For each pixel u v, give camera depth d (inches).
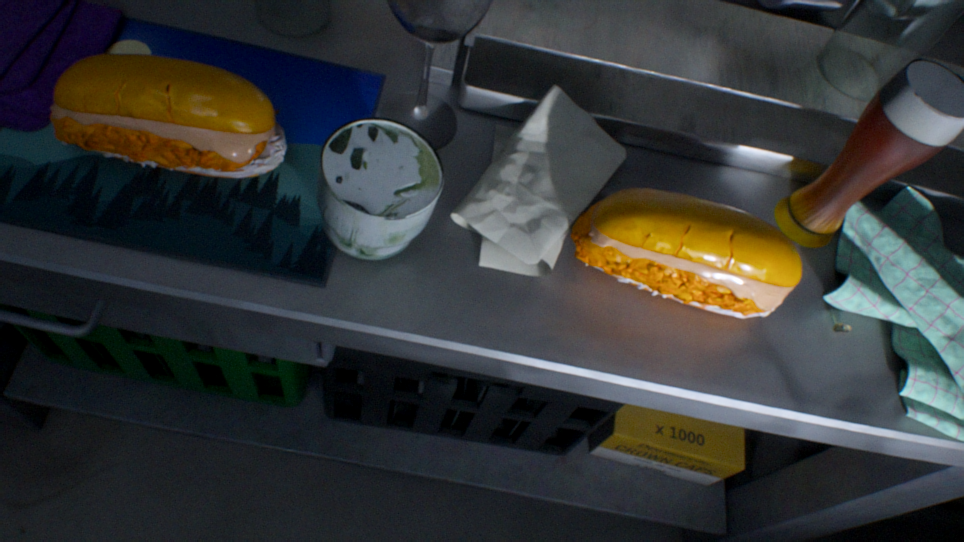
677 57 23.96
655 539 47.87
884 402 20.93
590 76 26.00
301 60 24.07
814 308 22.31
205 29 24.33
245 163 19.84
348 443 40.94
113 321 25.71
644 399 20.79
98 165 20.64
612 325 20.81
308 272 19.91
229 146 19.19
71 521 42.69
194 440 46.43
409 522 45.90
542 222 21.34
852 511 32.49
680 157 24.80
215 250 19.81
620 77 26.22
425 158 19.16
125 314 24.91
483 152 23.51
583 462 42.60
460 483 41.06
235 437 40.14
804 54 25.17
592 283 21.47
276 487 45.73
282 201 21.00
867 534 50.32
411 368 32.18
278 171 21.54
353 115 23.19
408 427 40.77
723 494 42.98
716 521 42.05
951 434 20.48
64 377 40.32
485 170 23.12
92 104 18.54
